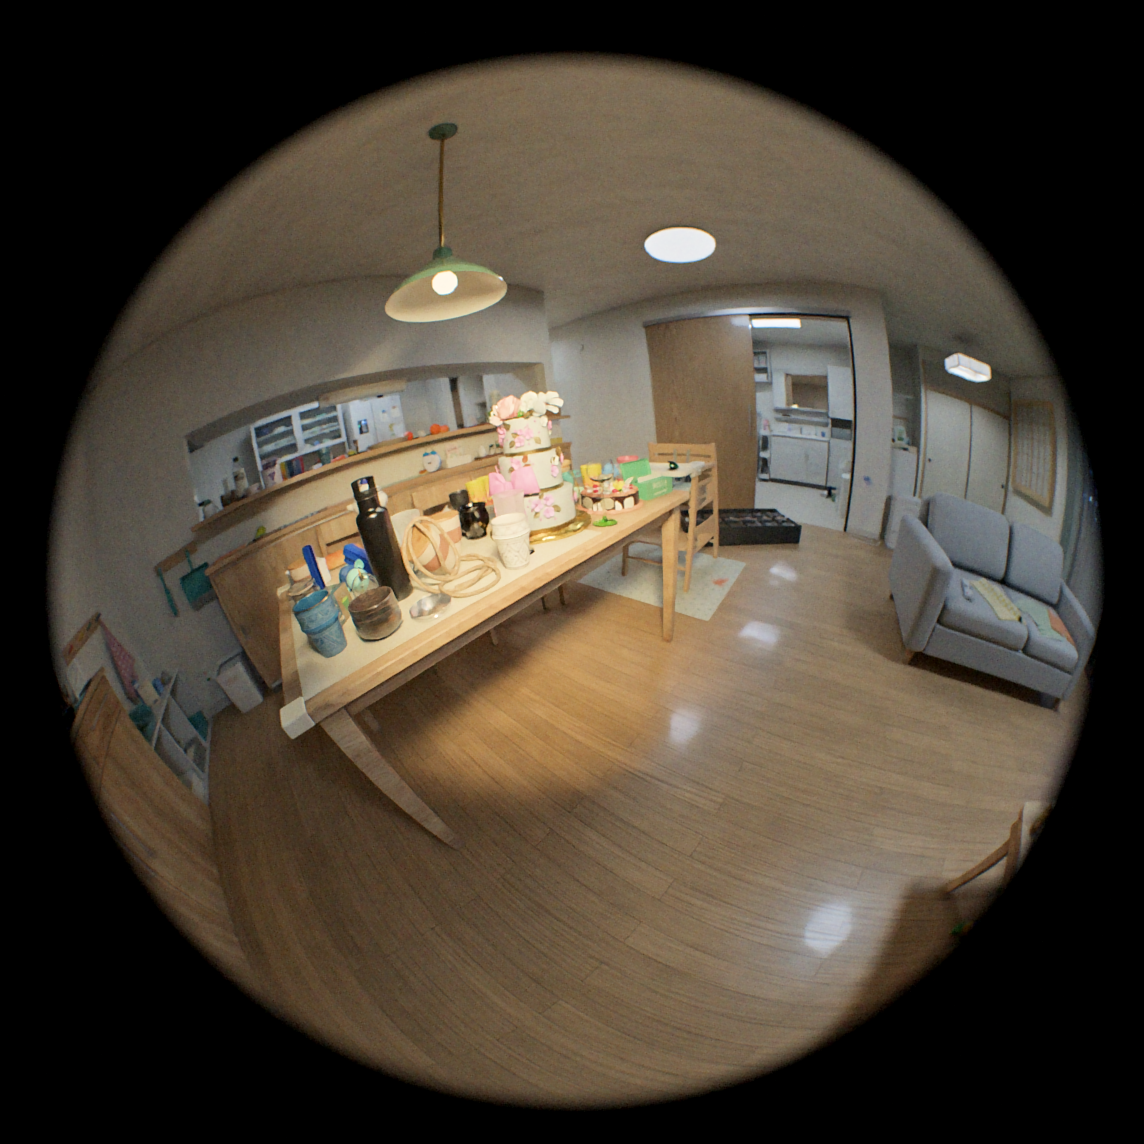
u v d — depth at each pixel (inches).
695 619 63.35
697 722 41.50
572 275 77.53
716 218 38.45
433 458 72.50
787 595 65.61
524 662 58.26
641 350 117.04
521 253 58.81
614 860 26.15
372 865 24.01
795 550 85.59
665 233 47.77
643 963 14.83
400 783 20.98
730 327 87.95
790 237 37.07
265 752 36.72
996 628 20.59
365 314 52.61
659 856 25.76
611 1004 10.73
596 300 102.88
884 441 70.76
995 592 23.37
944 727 24.20
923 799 17.78
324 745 40.68
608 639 61.54
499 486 32.39
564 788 35.29
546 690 51.37
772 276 63.52
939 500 36.39
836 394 121.05
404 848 27.06
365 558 28.43
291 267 26.82
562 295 94.83
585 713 46.18
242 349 32.30
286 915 12.47
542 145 17.19
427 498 64.44
